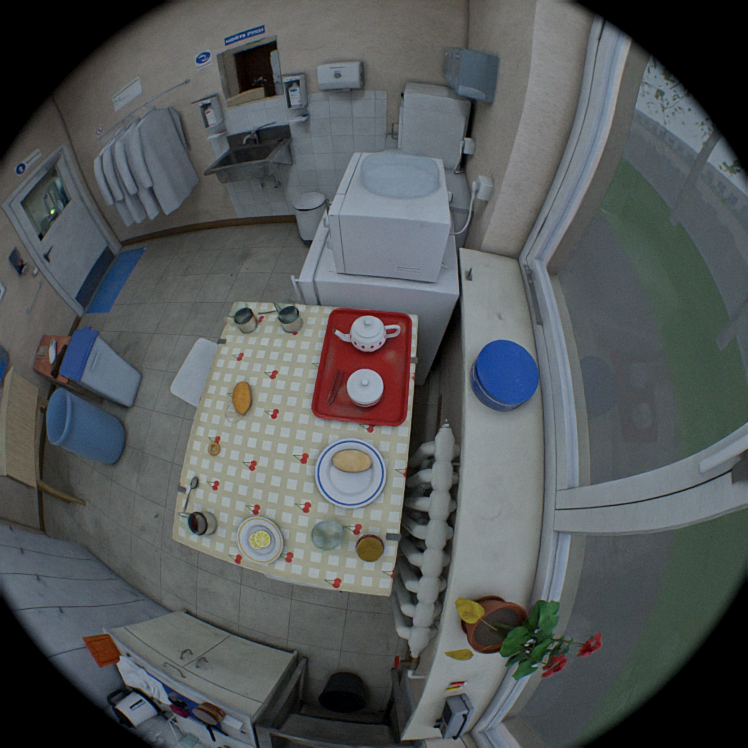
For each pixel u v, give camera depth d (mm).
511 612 463
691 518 157
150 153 1103
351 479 797
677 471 236
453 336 1440
